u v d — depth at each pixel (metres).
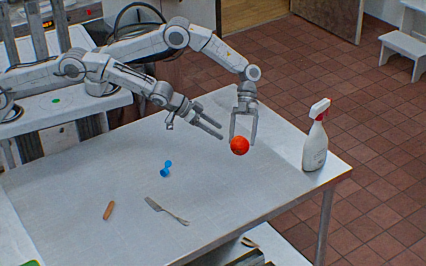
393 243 2.942
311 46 4.753
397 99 4.055
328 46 4.744
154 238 1.810
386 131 3.745
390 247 2.921
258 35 4.951
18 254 1.772
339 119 3.876
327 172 2.047
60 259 1.748
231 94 2.496
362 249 2.918
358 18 4.558
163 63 3.217
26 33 3.121
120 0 4.129
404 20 4.340
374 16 4.898
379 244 2.941
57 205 1.949
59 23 2.067
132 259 1.741
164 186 2.013
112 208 1.913
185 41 1.916
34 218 1.900
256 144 2.194
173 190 1.994
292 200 1.940
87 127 2.369
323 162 2.069
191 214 1.894
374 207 3.170
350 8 4.593
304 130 3.786
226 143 2.205
